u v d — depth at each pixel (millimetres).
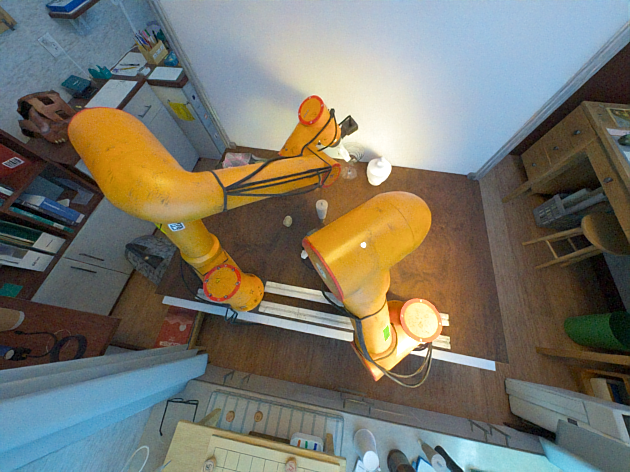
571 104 1610
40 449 439
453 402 1285
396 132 954
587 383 1251
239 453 649
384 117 900
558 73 663
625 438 788
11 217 1017
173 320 1272
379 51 694
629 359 970
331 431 857
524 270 1617
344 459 650
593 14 543
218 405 898
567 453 734
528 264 1636
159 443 883
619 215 1082
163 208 306
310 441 799
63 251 1179
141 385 609
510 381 1276
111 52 1525
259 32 706
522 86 711
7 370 423
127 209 304
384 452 861
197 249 594
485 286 866
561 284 1569
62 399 424
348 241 286
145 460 857
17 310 846
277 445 664
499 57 653
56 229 1135
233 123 1076
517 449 867
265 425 868
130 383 574
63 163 1110
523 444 971
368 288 316
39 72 1197
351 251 281
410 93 794
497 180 1975
